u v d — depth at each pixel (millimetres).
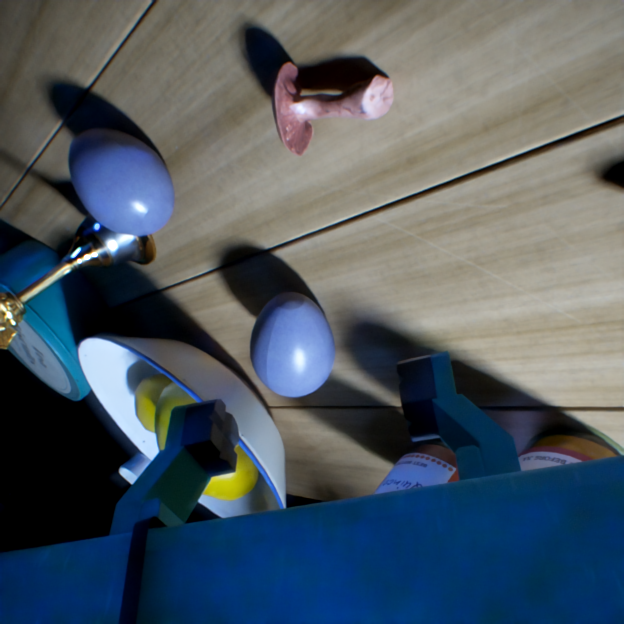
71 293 610
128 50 343
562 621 104
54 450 3753
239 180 364
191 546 134
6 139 510
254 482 612
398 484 411
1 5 385
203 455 170
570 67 213
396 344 385
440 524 121
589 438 338
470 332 336
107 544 142
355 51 258
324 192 328
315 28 262
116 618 130
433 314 344
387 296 357
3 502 3623
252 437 489
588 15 199
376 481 543
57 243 601
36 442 3993
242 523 135
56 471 3768
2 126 498
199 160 374
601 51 203
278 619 119
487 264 296
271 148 329
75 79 392
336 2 248
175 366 475
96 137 368
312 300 406
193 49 313
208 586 128
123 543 141
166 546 136
